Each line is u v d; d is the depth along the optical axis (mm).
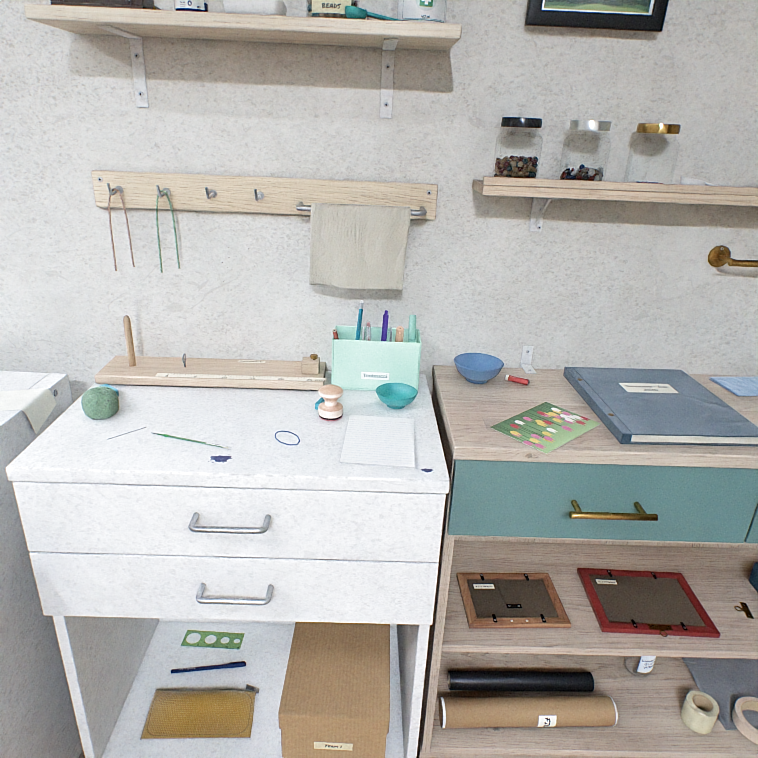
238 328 1143
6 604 934
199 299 1120
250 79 974
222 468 824
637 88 983
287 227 1068
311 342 1155
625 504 913
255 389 1067
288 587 892
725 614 1146
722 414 958
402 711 1189
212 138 1009
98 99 984
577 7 919
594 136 986
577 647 1058
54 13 807
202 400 1018
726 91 986
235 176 1021
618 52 962
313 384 1062
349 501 832
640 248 1087
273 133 1006
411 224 1067
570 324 1144
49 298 1117
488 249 1086
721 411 969
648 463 877
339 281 1032
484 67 969
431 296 1120
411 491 824
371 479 816
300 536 855
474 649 1057
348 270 1026
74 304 1122
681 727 1216
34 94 980
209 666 1281
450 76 974
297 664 1162
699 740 1191
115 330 1143
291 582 889
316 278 1034
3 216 1057
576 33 951
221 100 986
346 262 1021
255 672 1282
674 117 1001
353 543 861
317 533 853
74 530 848
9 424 920
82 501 829
